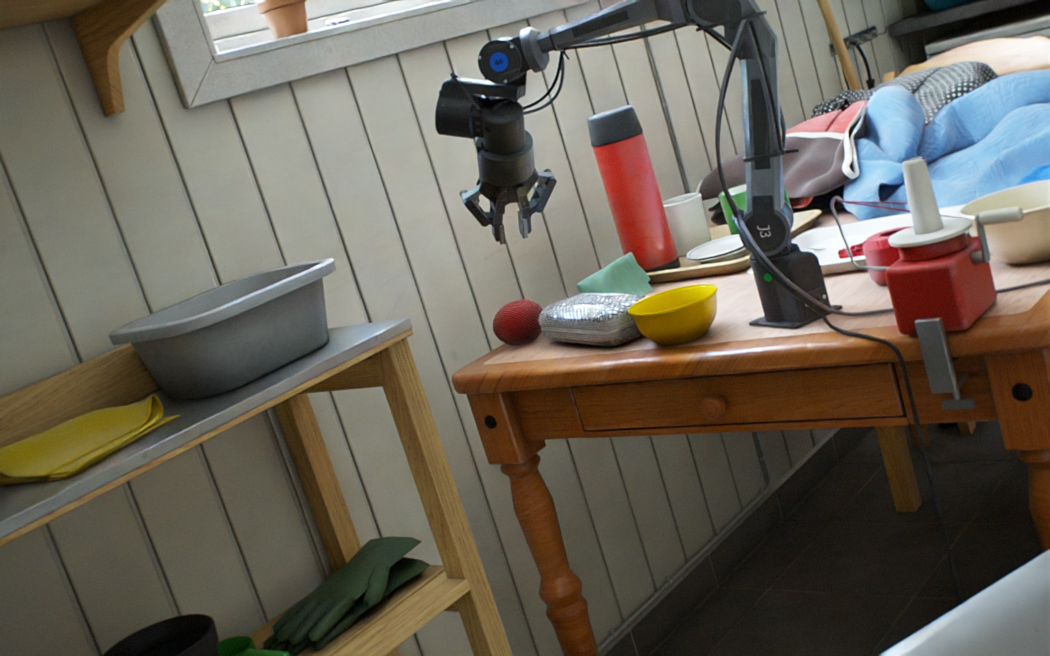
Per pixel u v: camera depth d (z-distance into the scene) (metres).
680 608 2.459
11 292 1.499
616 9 1.531
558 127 2.326
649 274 2.035
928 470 1.415
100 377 1.555
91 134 1.597
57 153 1.560
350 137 1.929
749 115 1.523
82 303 1.567
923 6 3.659
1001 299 1.416
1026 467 2.685
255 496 1.738
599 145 2.049
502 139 1.616
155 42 1.681
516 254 2.198
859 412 1.498
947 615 0.551
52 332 1.534
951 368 1.358
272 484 1.761
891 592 2.335
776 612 2.390
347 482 1.864
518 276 2.197
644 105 2.536
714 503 2.599
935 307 1.351
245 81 1.769
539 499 1.873
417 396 1.614
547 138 2.292
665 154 2.577
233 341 1.457
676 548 2.483
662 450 2.476
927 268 1.342
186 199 1.701
